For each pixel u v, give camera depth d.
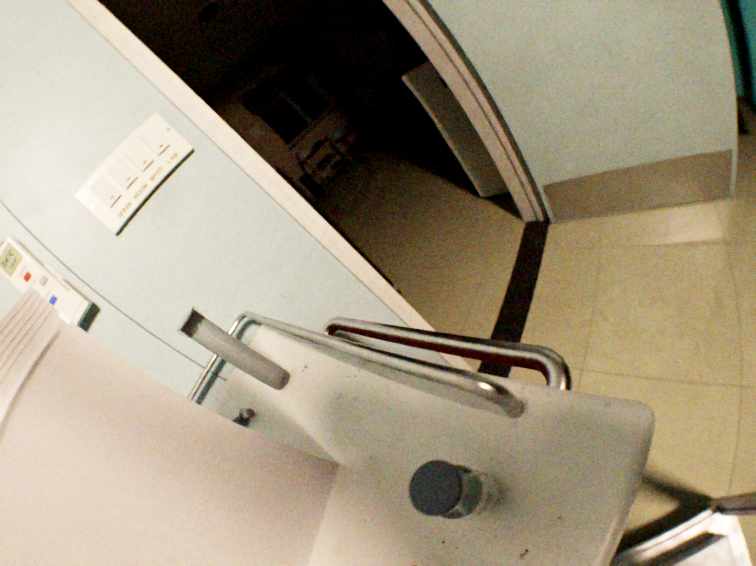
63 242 0.282
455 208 2.093
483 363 1.210
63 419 0.075
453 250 1.819
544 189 1.254
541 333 1.105
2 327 0.064
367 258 1.630
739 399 0.422
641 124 0.765
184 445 0.119
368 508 0.156
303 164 4.981
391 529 0.138
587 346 0.934
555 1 0.592
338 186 4.705
